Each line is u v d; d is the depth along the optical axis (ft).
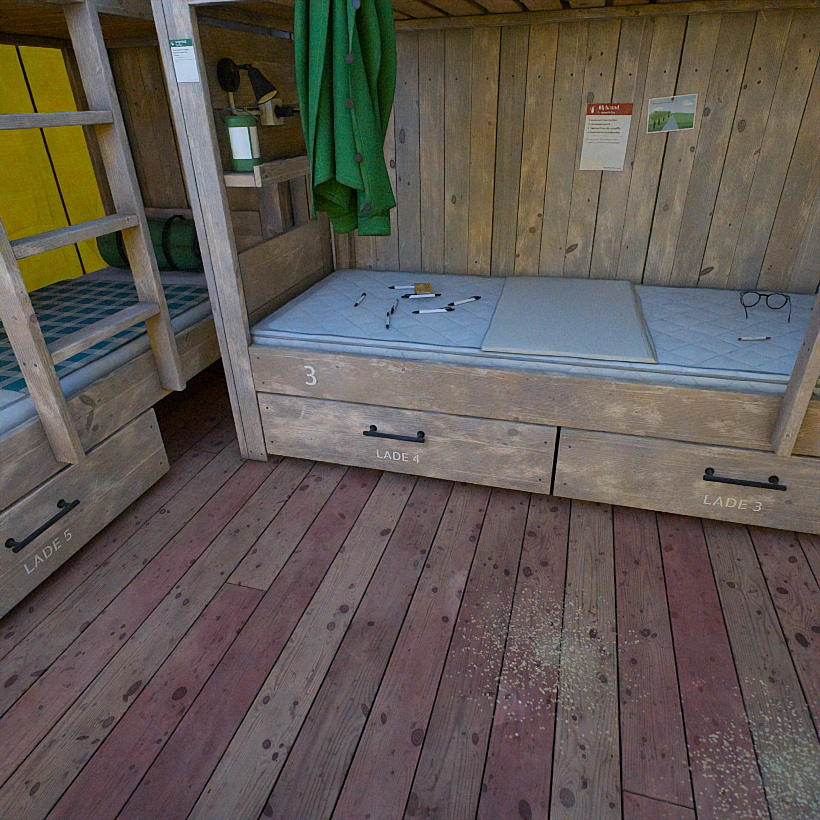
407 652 4.125
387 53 4.092
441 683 3.903
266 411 6.000
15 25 5.998
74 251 8.260
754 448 4.726
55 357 4.279
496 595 4.575
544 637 4.210
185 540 5.242
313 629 4.325
